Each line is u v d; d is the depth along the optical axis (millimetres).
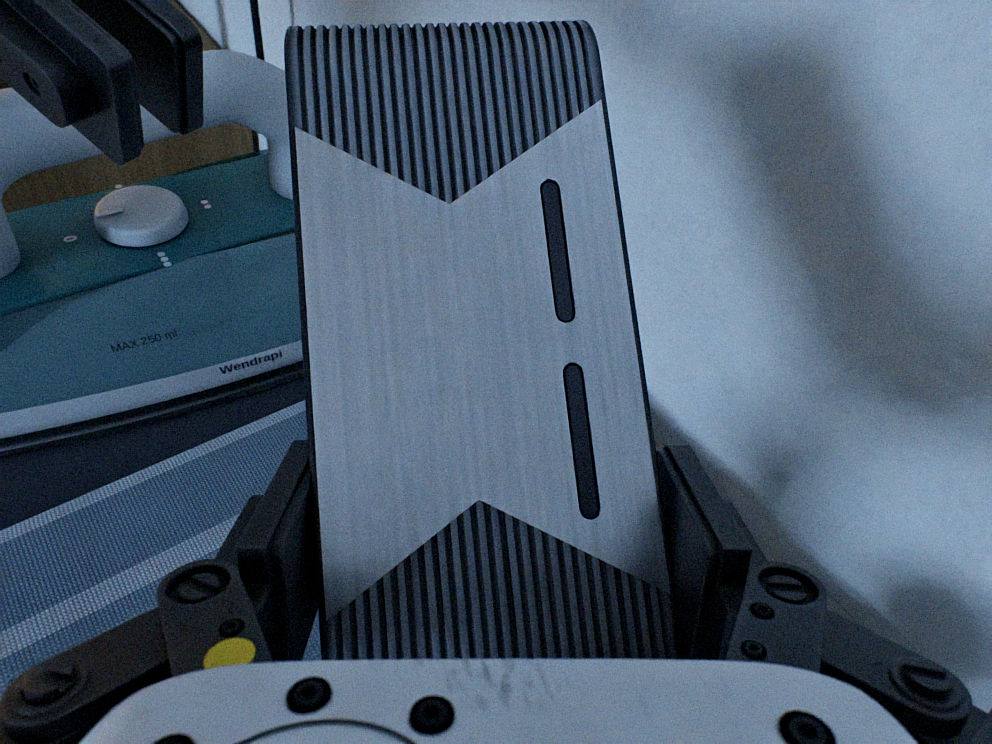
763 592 108
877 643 106
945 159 214
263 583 113
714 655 117
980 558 255
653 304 342
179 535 271
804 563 327
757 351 302
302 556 126
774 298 284
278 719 74
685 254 313
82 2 163
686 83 279
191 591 104
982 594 260
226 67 272
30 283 269
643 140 308
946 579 270
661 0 273
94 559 259
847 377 271
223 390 331
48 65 145
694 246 307
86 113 155
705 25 262
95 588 252
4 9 148
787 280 276
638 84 298
